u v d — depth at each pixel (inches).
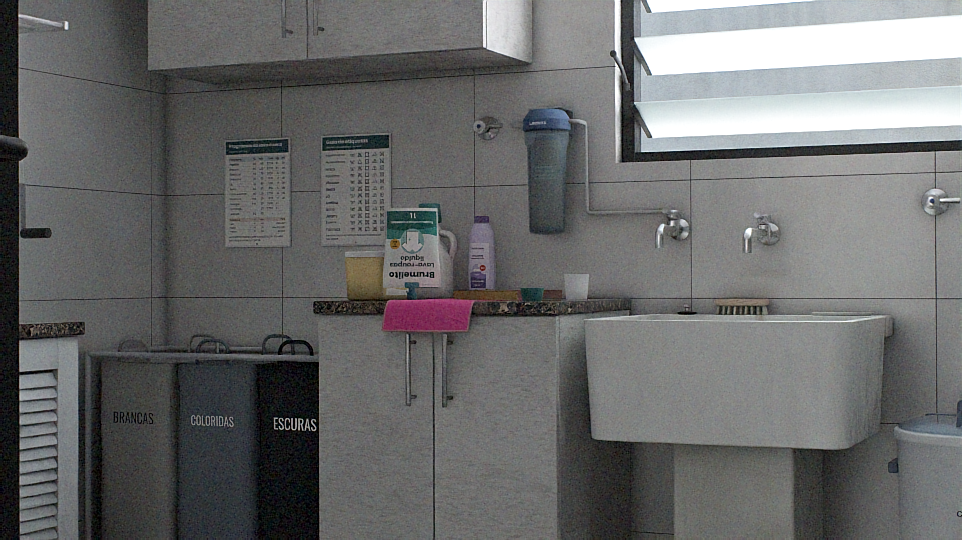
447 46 153.28
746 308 151.61
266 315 176.19
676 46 158.75
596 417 137.72
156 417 163.96
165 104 181.76
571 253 161.36
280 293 175.46
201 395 161.66
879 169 148.73
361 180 171.13
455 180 166.76
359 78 171.54
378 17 156.39
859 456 149.33
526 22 161.77
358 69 167.01
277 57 161.13
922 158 147.12
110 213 172.19
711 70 161.62
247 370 159.75
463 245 166.33
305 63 162.14
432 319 142.59
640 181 158.38
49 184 162.87
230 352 178.10
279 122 175.64
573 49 161.40
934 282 146.61
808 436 130.07
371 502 146.95
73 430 138.89
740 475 139.16
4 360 46.53
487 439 142.16
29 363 133.63
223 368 160.67
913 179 147.44
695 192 156.04
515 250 163.90
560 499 140.09
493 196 164.96
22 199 153.56
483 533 142.26
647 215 158.06
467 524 142.92
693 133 162.08
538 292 143.83
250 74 170.72
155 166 179.88
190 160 180.45
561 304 140.06
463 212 166.36
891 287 148.21
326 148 172.93
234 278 177.94
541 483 139.99
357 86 171.64
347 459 148.01
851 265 149.74
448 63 162.62
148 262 178.51
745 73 380.33
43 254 161.92
